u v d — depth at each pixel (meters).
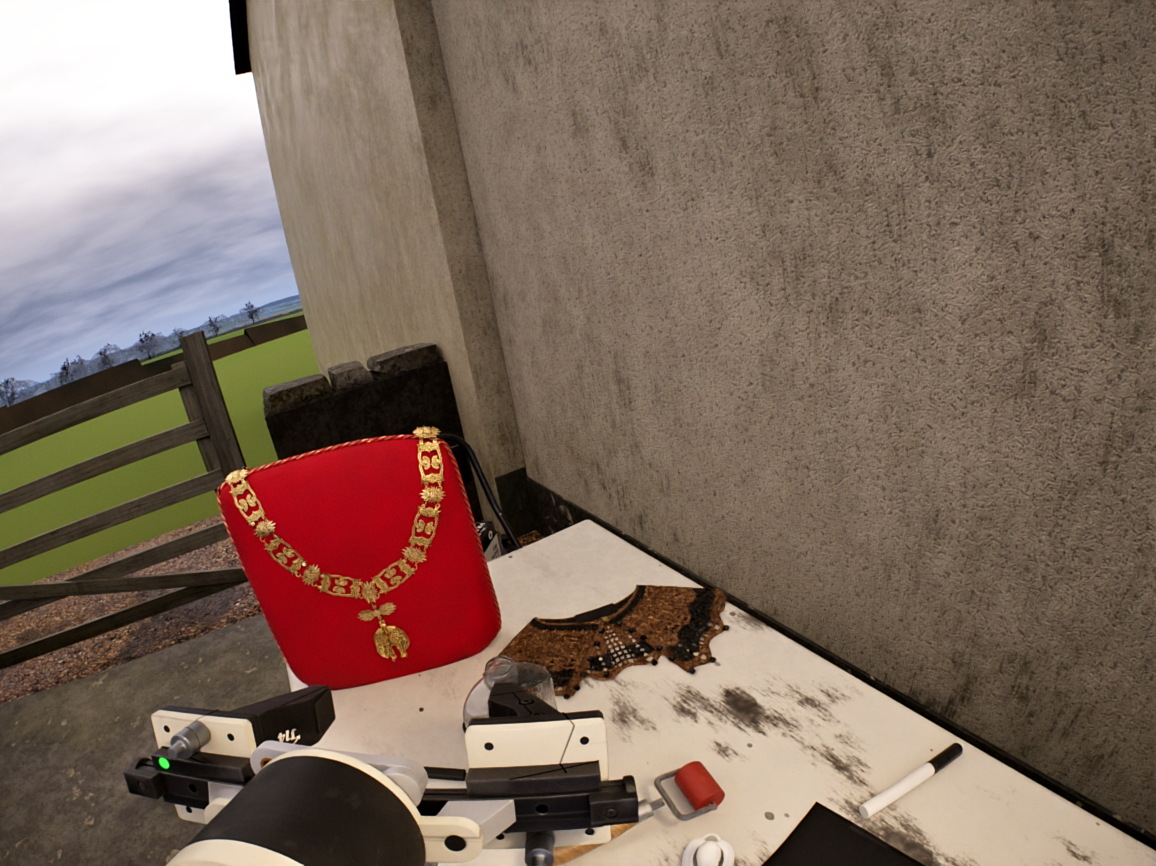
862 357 0.864
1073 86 0.371
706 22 0.851
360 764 0.132
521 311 2.005
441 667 0.729
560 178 1.496
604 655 0.688
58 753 1.487
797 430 1.060
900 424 0.831
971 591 0.760
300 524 0.620
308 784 0.116
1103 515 0.512
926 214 0.658
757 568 1.298
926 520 0.826
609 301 1.508
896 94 0.612
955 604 0.796
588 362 1.716
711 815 0.439
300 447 2.283
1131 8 0.243
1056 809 0.288
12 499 1.793
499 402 2.344
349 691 0.708
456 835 0.127
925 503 0.820
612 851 0.428
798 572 1.169
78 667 2.016
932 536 0.820
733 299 1.103
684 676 0.623
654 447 1.548
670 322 1.313
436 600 0.685
